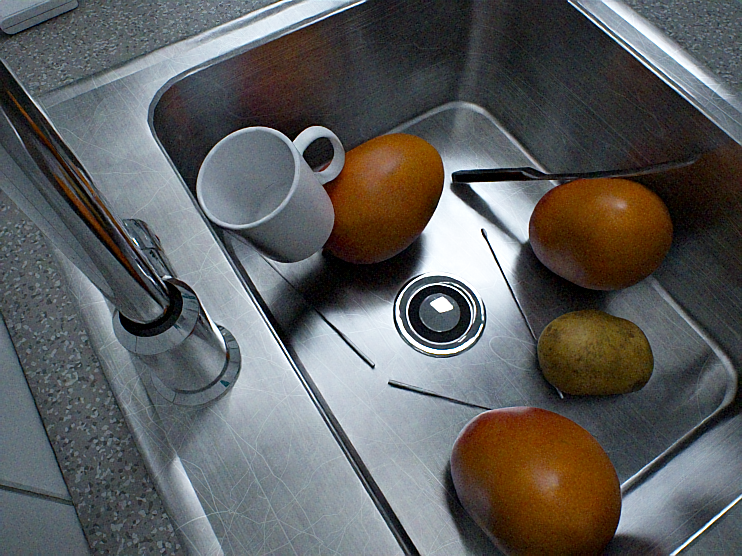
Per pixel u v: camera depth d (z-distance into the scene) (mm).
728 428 451
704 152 454
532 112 602
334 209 491
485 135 648
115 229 203
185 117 477
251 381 334
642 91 477
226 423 322
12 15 460
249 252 573
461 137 646
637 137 502
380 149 498
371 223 488
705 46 474
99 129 422
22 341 347
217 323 345
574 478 344
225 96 488
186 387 310
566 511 334
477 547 450
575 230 462
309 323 538
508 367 520
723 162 444
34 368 339
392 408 501
